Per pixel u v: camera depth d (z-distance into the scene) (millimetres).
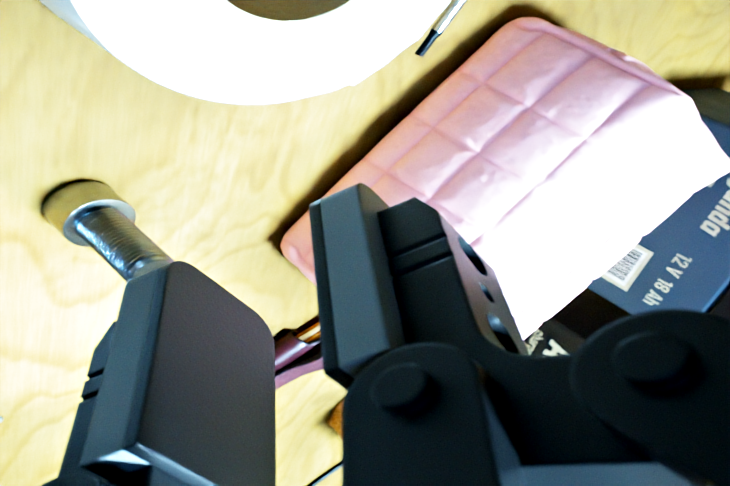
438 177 413
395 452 65
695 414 56
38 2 304
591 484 65
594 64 405
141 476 85
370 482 64
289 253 450
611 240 429
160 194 396
